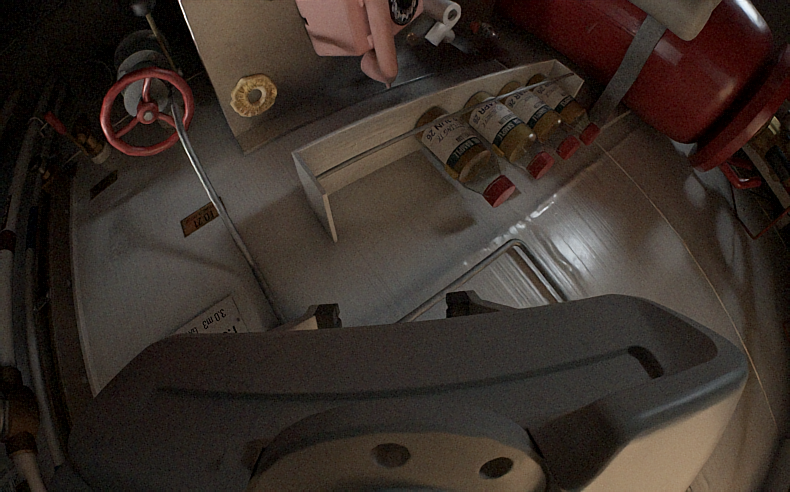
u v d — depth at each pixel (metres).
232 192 0.415
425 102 0.374
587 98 0.582
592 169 0.480
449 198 0.427
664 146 0.552
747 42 0.189
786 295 0.408
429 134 0.387
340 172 0.393
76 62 0.542
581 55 0.489
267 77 0.393
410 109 0.370
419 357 0.081
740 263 0.430
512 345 0.080
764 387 0.310
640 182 0.483
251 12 0.297
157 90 0.323
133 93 0.298
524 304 0.370
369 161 0.412
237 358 0.085
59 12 0.370
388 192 0.426
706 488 0.247
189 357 0.085
